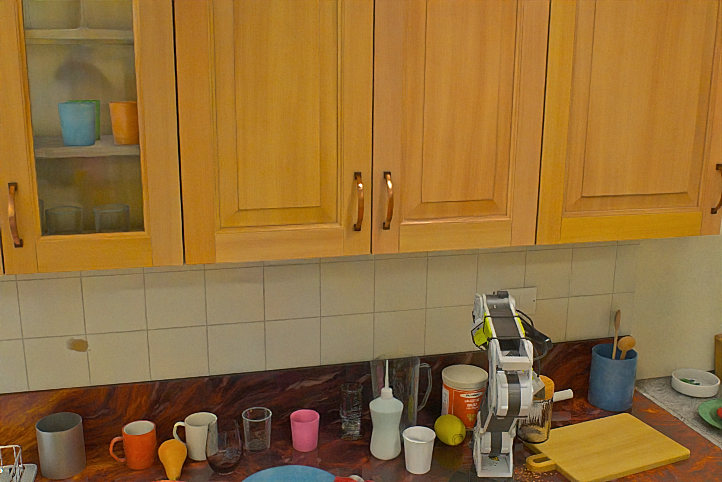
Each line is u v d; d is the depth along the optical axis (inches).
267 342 74.65
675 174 67.85
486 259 78.93
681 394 84.33
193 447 68.78
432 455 70.74
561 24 61.39
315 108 57.72
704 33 65.21
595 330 84.80
